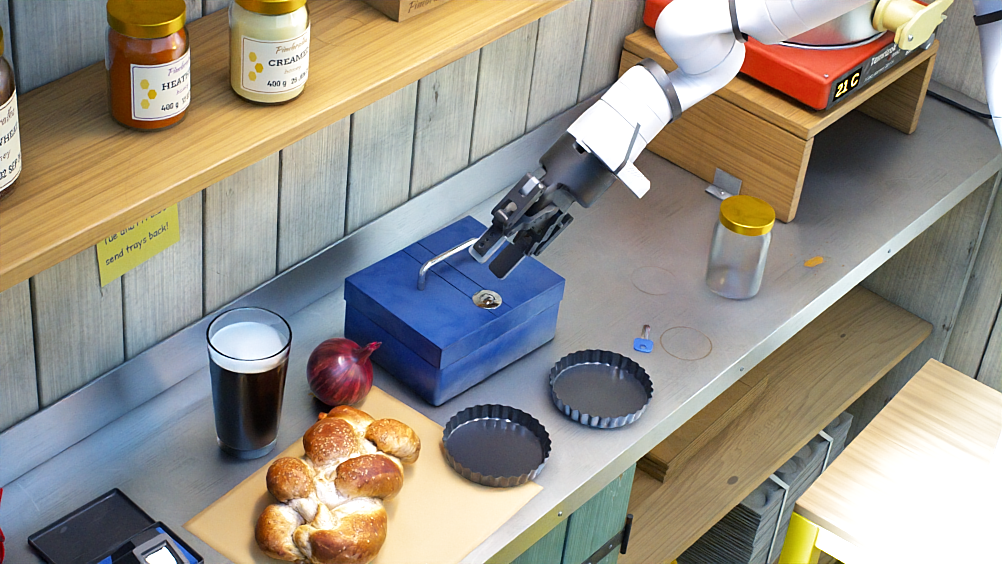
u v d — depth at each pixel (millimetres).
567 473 1956
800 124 2290
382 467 1838
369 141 2093
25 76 1625
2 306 1743
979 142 2583
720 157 2399
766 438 2620
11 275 1433
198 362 2021
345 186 2098
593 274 2244
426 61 1745
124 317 1899
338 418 1899
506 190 2370
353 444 1862
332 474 1838
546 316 2096
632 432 2019
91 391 1897
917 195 2458
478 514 1893
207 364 2036
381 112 2084
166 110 1585
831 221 2388
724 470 2558
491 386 2057
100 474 1885
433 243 2115
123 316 1898
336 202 2099
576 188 1898
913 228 2418
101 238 1496
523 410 2030
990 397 2179
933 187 2478
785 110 2311
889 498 2020
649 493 2505
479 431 1993
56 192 1513
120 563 1710
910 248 2844
